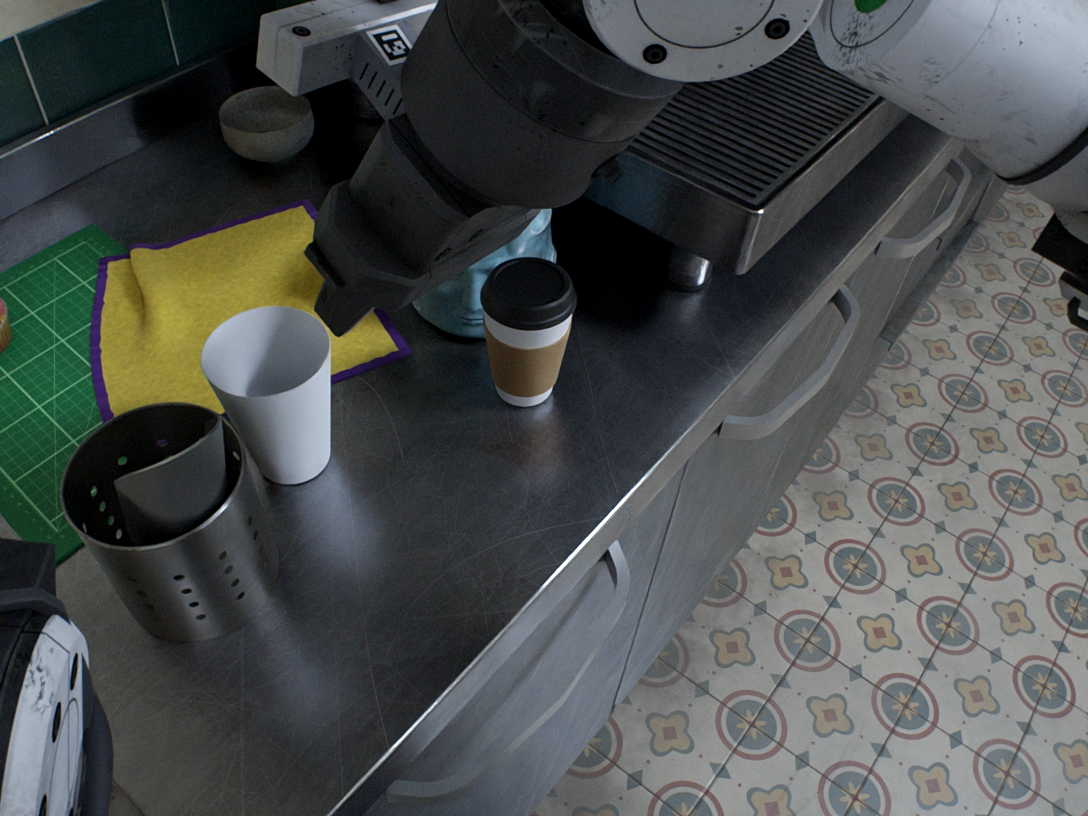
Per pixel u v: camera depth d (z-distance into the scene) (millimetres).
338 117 905
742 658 1490
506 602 544
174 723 479
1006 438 1860
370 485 597
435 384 662
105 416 618
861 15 281
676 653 1491
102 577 537
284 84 336
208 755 469
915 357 2013
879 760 1378
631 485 609
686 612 1316
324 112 910
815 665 1487
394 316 708
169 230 768
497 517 586
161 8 806
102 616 520
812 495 1730
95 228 761
